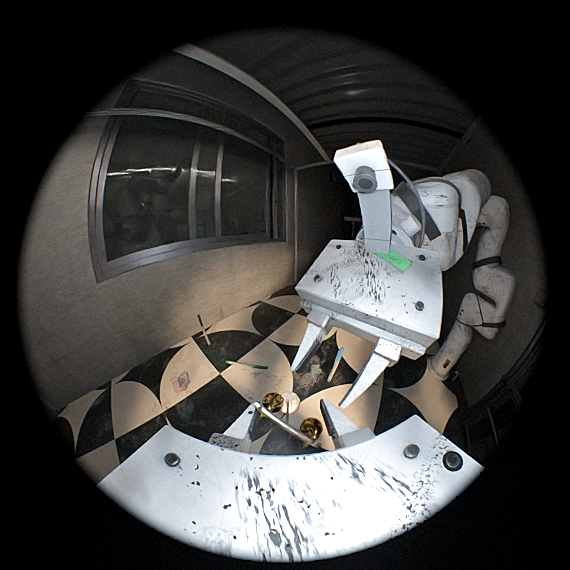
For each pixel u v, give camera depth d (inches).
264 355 16.48
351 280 3.53
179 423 6.09
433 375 7.93
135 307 11.81
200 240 19.89
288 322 23.60
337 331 20.66
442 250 3.20
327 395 10.74
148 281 13.30
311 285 4.27
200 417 7.53
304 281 4.57
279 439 6.75
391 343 2.39
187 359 14.14
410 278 2.43
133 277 11.02
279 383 12.55
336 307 3.64
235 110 9.61
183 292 18.96
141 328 12.81
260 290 36.00
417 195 2.47
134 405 4.96
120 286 9.29
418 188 2.67
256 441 6.45
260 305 29.58
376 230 3.23
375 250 3.57
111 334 7.90
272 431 7.48
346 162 2.08
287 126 22.36
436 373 7.72
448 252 2.97
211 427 6.90
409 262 2.64
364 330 3.08
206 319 23.97
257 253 31.77
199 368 13.24
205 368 13.43
